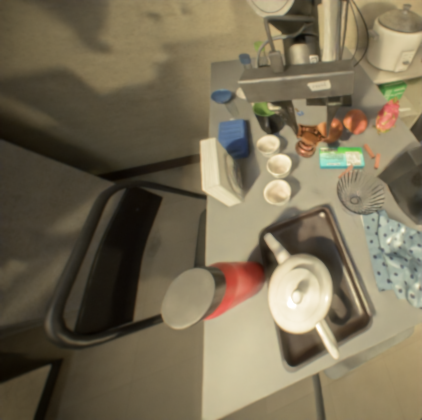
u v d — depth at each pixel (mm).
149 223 538
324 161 532
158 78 815
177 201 1215
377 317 359
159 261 1026
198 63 812
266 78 168
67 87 742
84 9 581
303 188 503
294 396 777
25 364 798
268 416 745
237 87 730
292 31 195
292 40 218
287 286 284
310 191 499
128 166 1210
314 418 747
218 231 435
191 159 1332
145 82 813
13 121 788
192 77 855
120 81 781
